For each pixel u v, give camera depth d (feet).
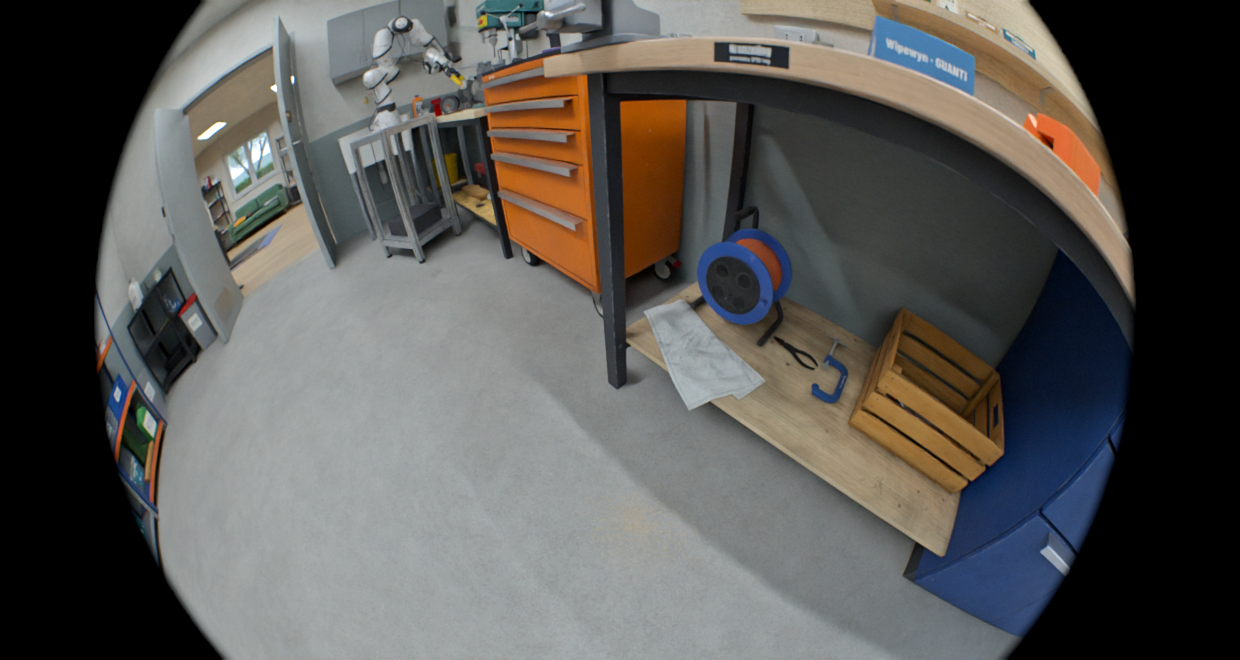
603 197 2.072
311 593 1.250
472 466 2.661
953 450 1.303
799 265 3.293
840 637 1.182
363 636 1.143
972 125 0.374
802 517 2.128
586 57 1.300
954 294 1.925
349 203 7.064
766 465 2.569
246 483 1.852
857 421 1.991
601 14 1.062
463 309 4.489
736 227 3.546
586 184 2.963
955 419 1.270
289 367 3.529
